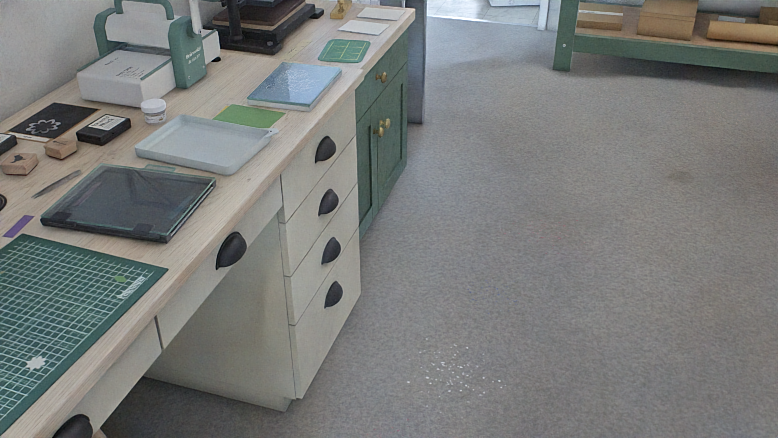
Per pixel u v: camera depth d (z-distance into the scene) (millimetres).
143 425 2004
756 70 3699
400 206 2899
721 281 2504
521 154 3240
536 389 2105
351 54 2247
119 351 1108
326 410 2045
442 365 2185
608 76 3941
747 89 3795
